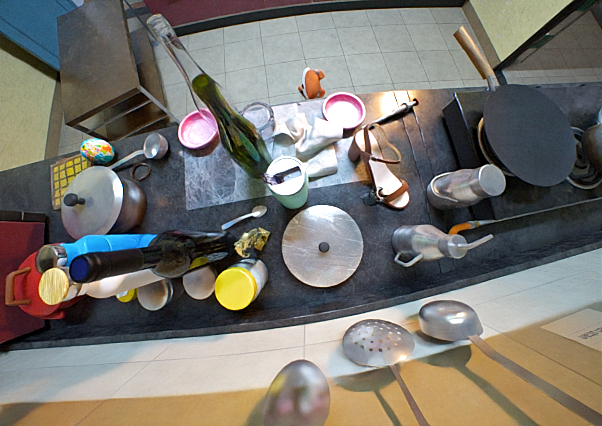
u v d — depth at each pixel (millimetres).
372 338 205
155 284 357
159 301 353
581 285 252
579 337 165
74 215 339
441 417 131
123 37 1030
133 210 403
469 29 1568
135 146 472
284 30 1544
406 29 1555
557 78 1500
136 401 189
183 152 468
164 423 160
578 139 358
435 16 1586
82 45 1027
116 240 297
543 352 162
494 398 134
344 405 161
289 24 1555
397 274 426
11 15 980
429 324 205
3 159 1048
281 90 1447
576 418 104
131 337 339
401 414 142
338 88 1450
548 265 352
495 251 432
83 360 281
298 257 378
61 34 1047
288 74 1470
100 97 964
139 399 192
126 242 314
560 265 337
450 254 268
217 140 471
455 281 357
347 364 218
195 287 371
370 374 195
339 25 1554
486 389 144
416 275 425
